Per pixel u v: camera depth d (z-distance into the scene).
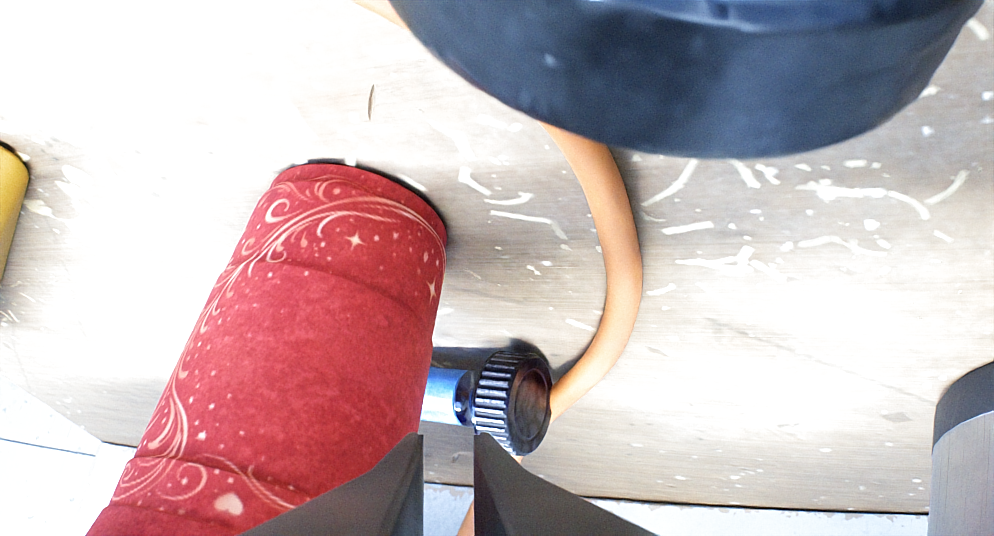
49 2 0.221
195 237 0.310
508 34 0.088
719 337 0.287
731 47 0.081
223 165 0.268
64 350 0.445
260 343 0.222
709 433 0.350
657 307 0.280
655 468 0.392
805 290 0.255
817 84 0.086
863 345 0.272
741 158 0.094
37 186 0.306
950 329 0.254
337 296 0.230
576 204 0.246
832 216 0.225
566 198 0.245
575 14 0.082
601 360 0.296
